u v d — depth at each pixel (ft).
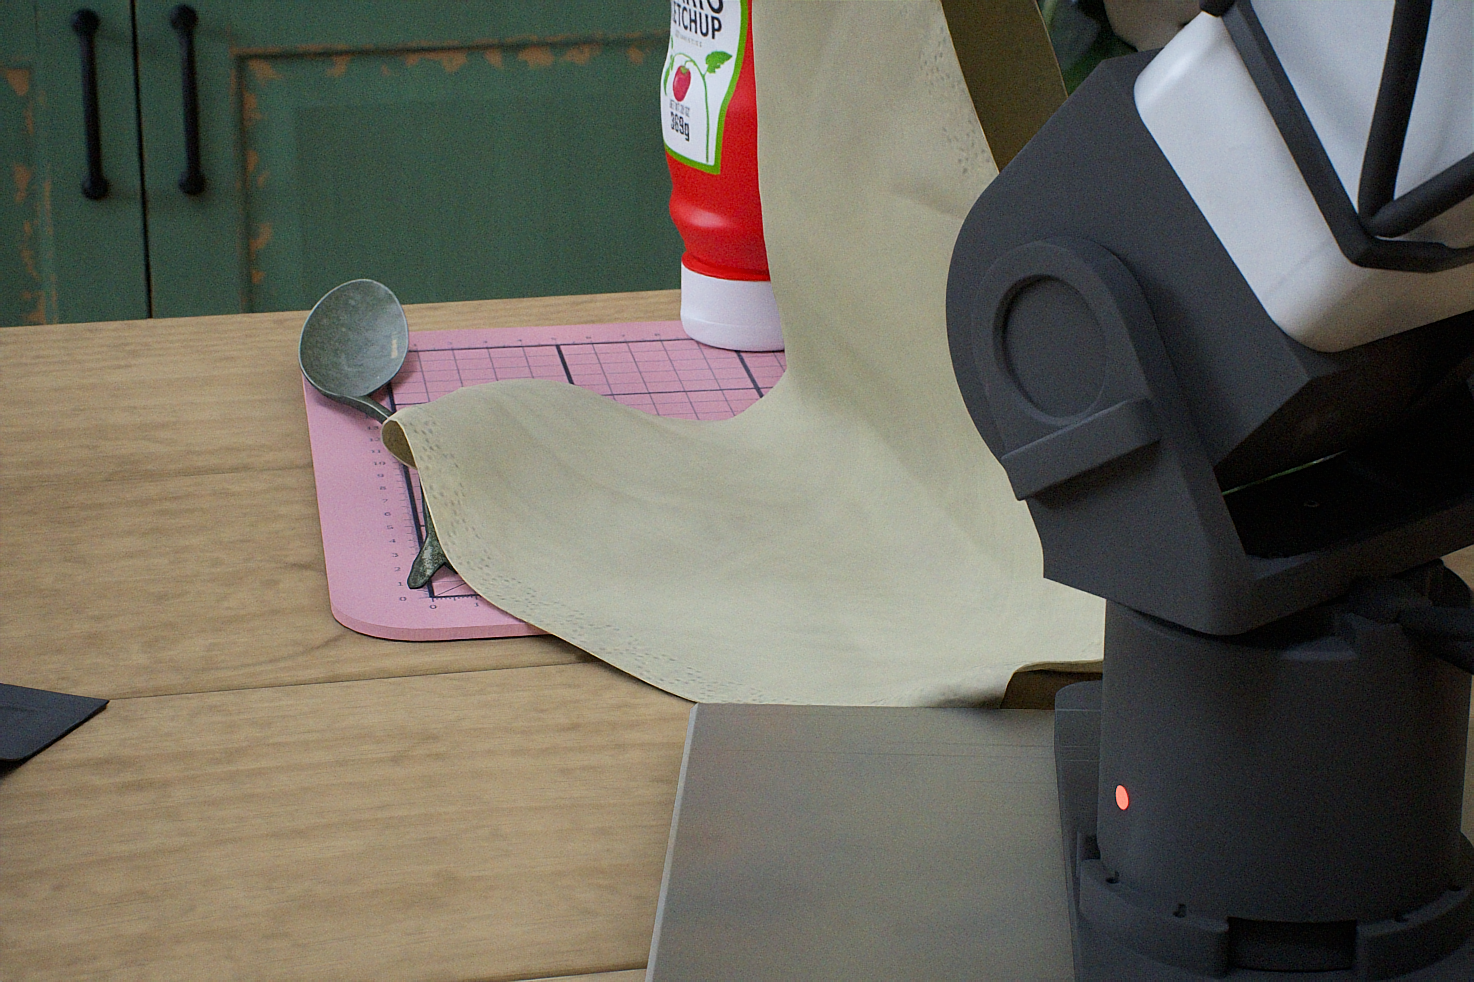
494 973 2.051
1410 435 1.986
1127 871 1.936
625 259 9.085
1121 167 1.811
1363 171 1.669
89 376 3.195
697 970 1.977
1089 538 1.851
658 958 1.991
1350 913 1.888
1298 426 1.855
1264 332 1.764
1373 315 1.744
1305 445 1.882
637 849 2.212
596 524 2.733
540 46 8.874
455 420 2.708
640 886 2.161
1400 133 1.652
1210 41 1.757
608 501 2.770
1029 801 2.201
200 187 8.785
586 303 3.429
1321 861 1.874
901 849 2.132
